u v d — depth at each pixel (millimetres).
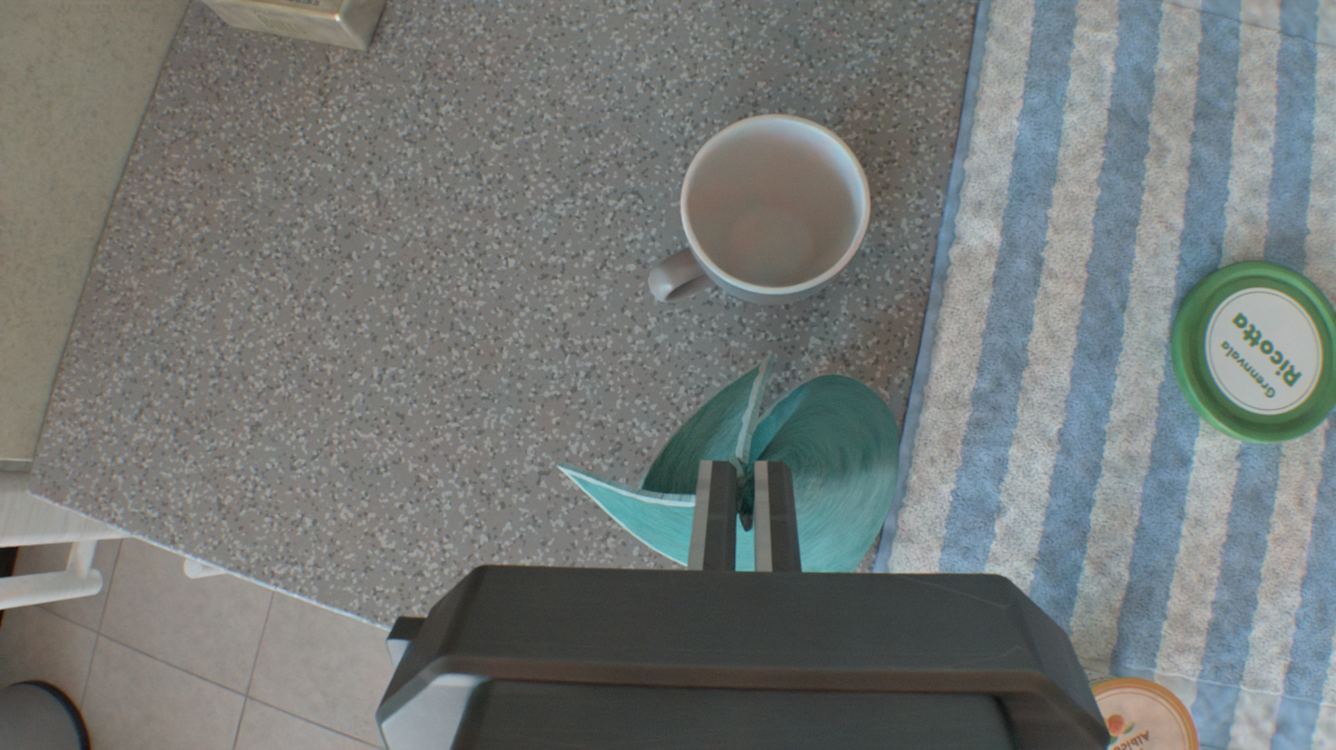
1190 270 398
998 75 417
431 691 125
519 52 447
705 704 116
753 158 377
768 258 414
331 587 423
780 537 166
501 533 418
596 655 122
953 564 393
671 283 353
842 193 367
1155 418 392
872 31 430
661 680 119
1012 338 402
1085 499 391
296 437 434
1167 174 404
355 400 433
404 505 425
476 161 442
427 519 423
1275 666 373
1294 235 394
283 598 1358
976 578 133
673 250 427
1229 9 410
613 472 417
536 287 431
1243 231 397
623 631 126
